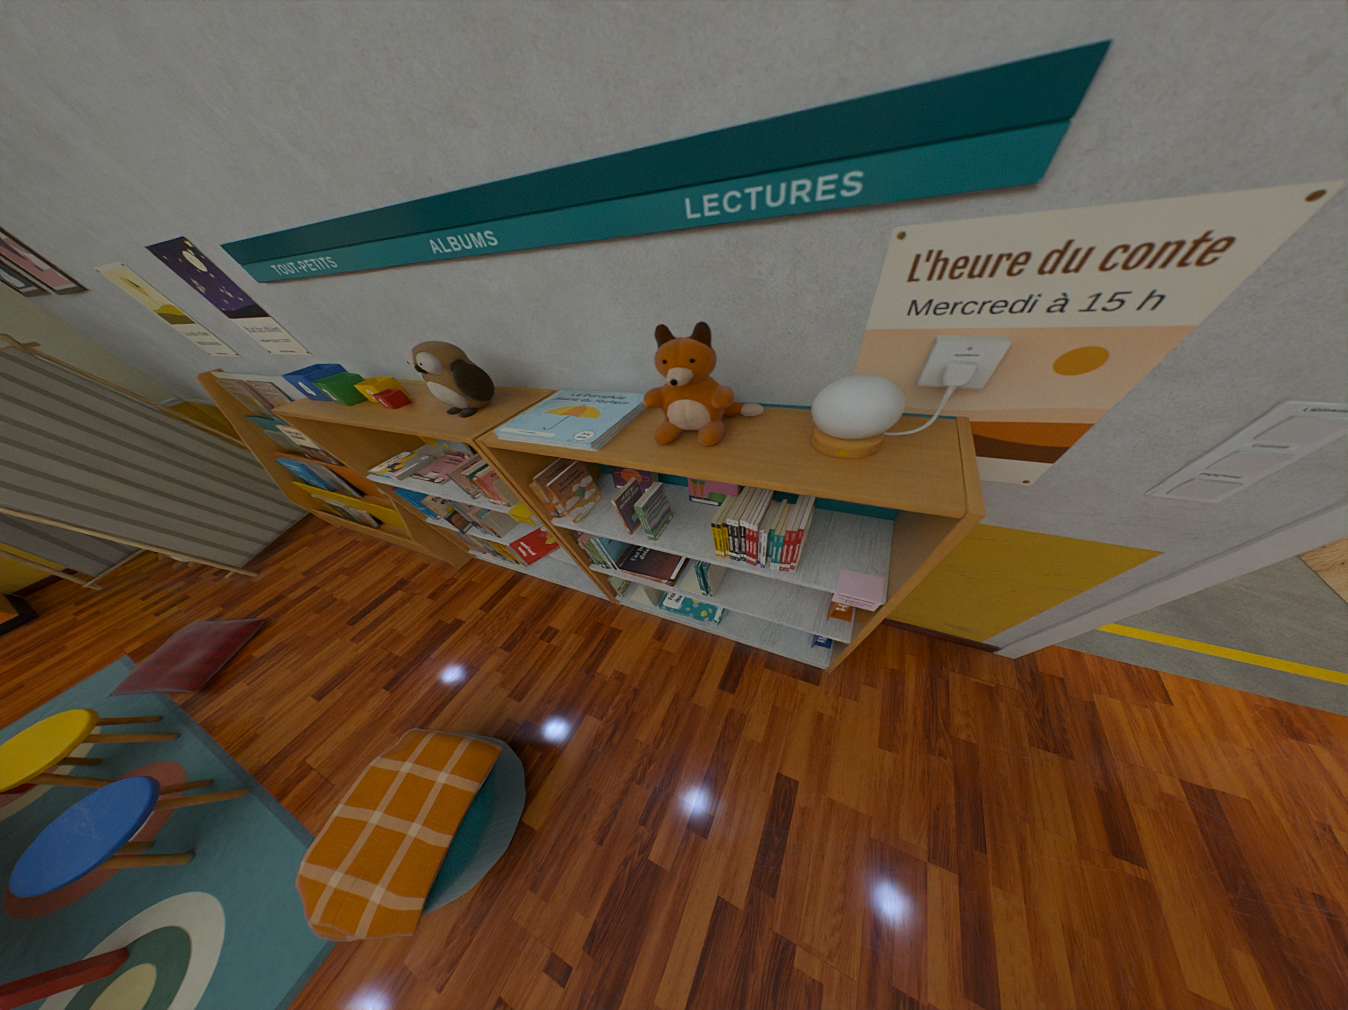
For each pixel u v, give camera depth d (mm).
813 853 948
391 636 1642
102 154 860
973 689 1202
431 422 893
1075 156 369
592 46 428
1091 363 502
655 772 1126
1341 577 1299
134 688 1507
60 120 820
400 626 1680
